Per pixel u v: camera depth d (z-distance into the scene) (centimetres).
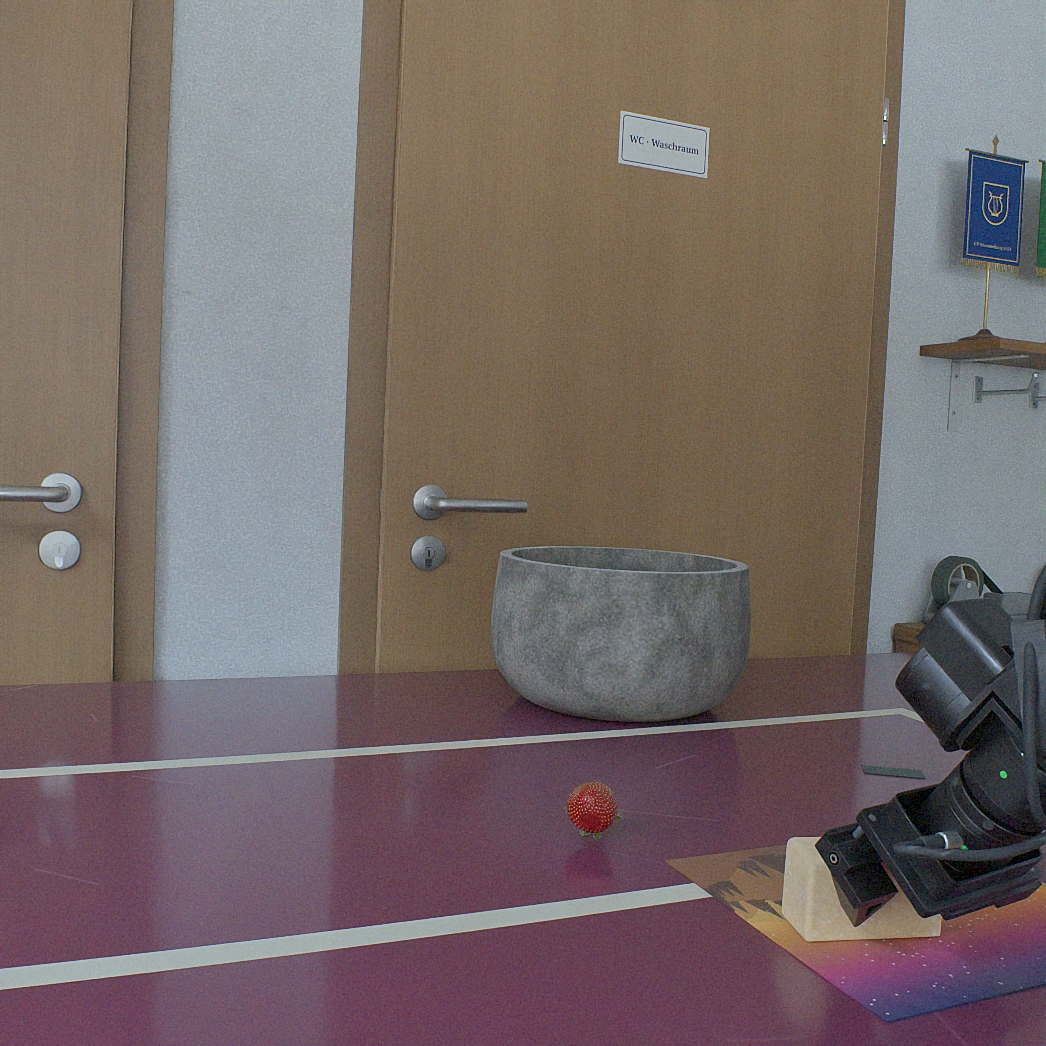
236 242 142.1
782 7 168.5
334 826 82.8
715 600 117.1
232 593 145.8
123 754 98.5
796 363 175.0
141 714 113.1
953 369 192.2
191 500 142.6
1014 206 184.5
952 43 186.9
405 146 146.6
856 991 59.4
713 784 98.3
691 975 61.1
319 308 147.2
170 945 61.5
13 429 130.3
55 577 133.6
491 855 78.4
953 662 58.6
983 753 57.6
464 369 152.7
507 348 155.0
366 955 61.7
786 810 91.6
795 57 170.2
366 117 145.9
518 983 59.3
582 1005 57.1
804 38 170.6
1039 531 204.8
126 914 65.2
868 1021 56.4
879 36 176.4
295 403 147.0
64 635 134.6
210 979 57.8
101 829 79.2
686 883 74.7
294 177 144.4
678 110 162.7
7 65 126.5
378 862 75.9
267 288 144.2
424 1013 55.5
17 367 129.9
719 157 166.2
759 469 173.9
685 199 164.4
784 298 173.1
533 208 154.7
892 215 182.6
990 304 195.1
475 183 151.0
